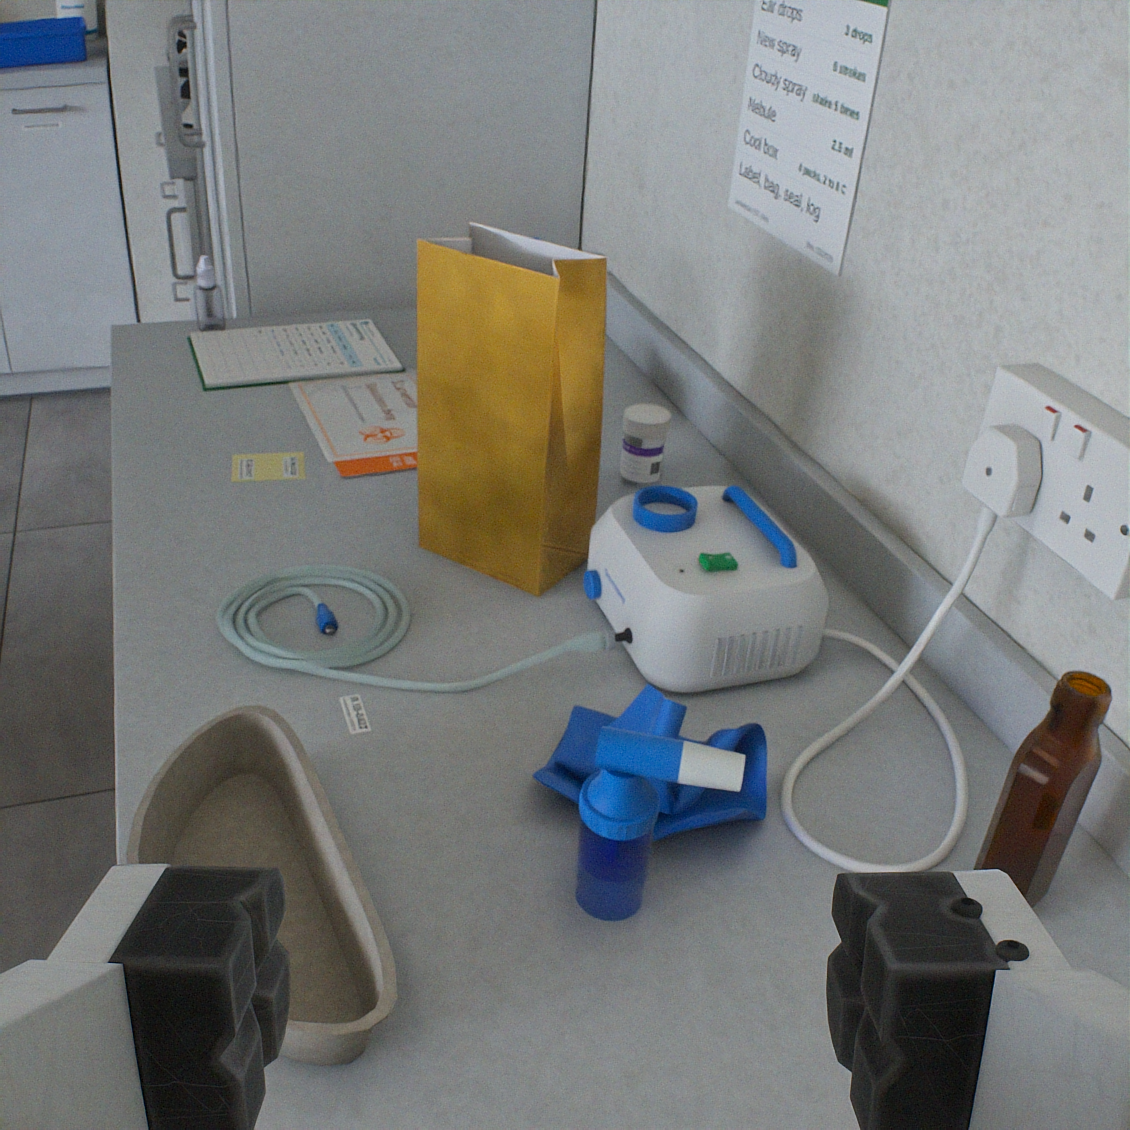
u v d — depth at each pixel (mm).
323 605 868
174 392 1195
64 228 2969
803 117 962
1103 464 655
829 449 992
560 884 662
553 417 840
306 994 588
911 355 867
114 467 1051
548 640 862
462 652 843
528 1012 589
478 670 826
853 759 769
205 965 87
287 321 1385
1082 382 706
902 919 94
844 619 910
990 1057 88
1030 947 89
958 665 827
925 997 88
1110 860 703
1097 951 642
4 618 2346
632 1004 597
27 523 2660
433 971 607
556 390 837
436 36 1321
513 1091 551
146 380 1217
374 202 1399
